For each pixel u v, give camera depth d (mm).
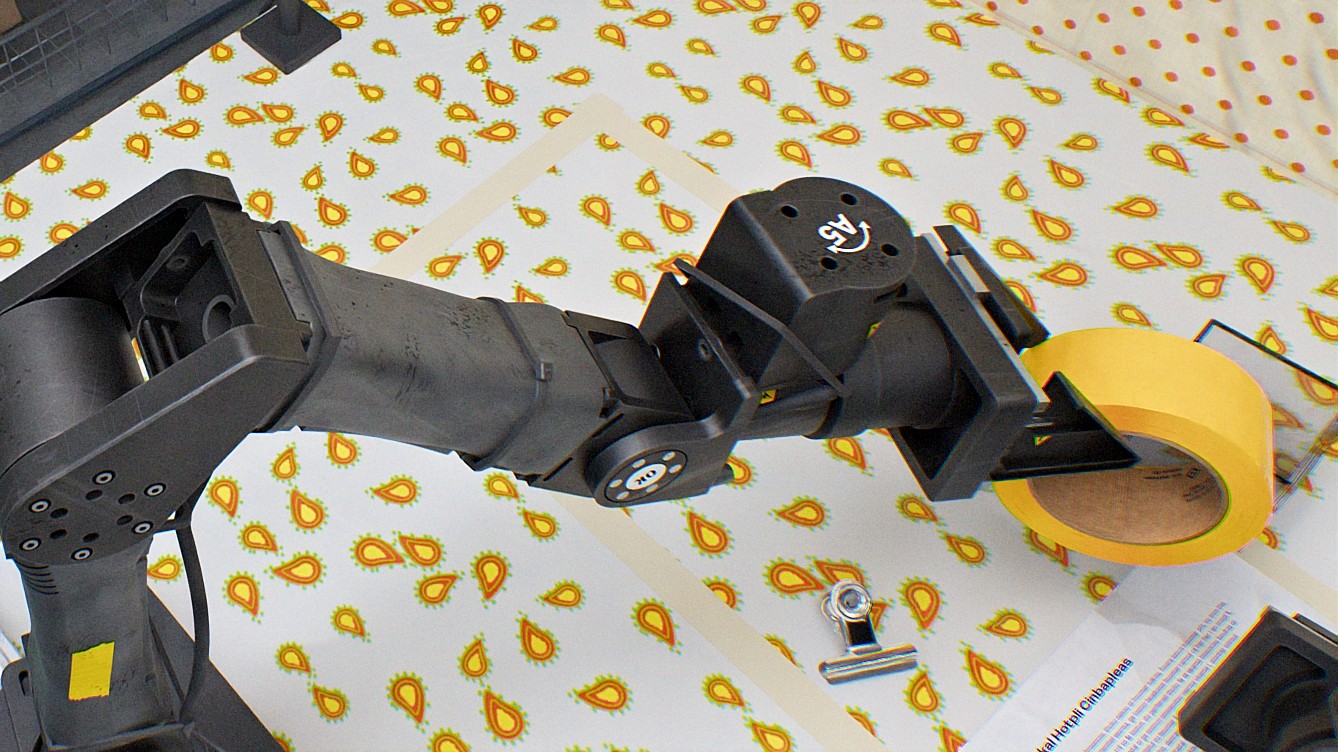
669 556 880
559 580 880
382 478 939
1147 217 985
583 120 1106
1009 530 863
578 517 904
